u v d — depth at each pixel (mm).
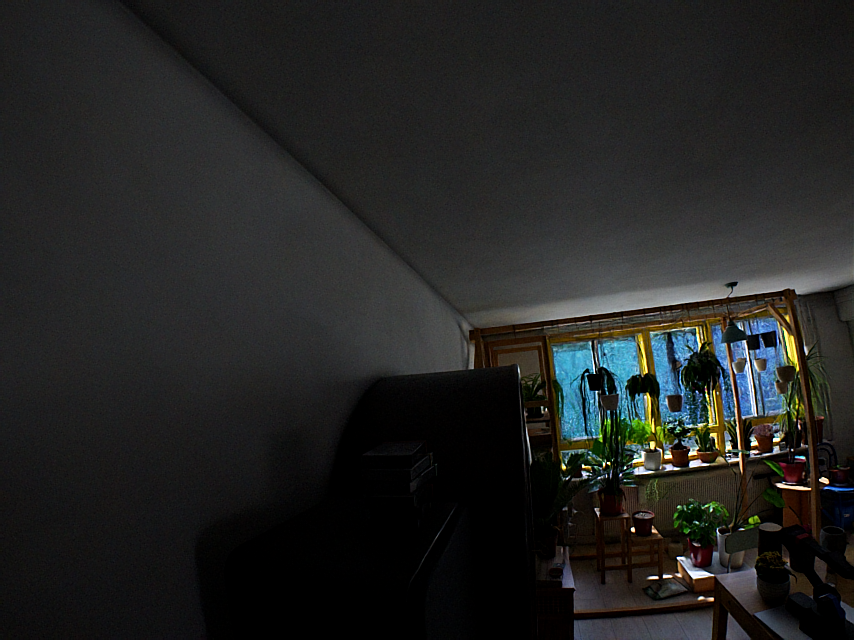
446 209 1021
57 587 208
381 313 1129
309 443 664
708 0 355
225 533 423
